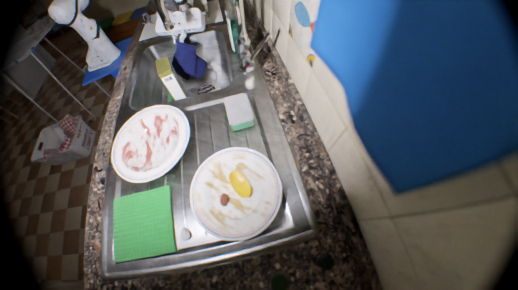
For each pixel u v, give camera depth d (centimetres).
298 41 36.3
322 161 35.4
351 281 28.0
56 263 90.9
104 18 204.3
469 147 6.1
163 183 38.0
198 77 72.7
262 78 53.2
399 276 19.5
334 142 32.4
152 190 36.3
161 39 67.3
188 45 58.7
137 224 32.2
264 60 58.2
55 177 125.9
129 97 51.0
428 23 6.5
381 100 10.4
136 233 31.3
